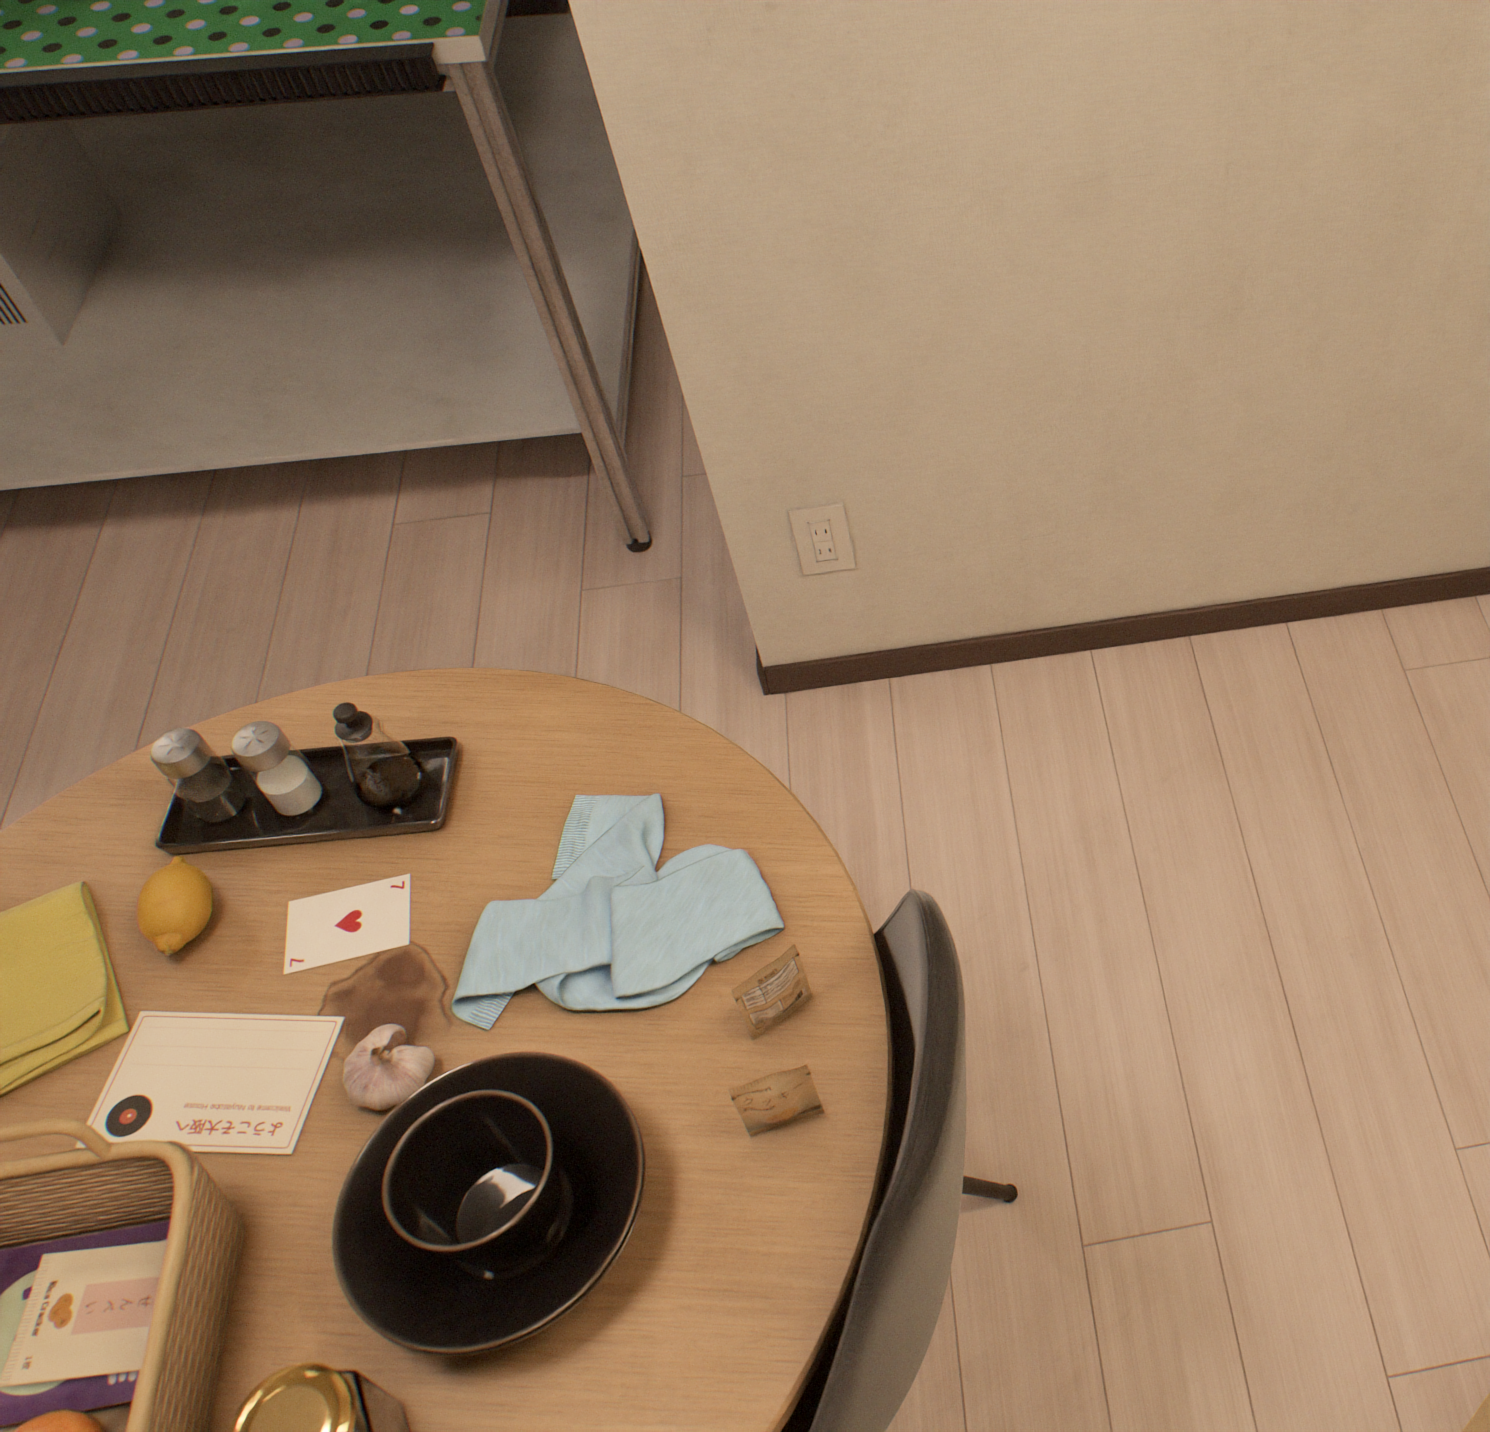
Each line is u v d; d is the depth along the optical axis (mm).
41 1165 942
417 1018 1111
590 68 1465
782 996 1086
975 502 2000
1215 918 1980
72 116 1684
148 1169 966
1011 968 1932
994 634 2208
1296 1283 1690
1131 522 2084
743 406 1808
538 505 2443
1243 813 2084
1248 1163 1776
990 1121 1804
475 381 2285
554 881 1186
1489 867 2033
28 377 2281
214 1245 962
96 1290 961
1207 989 1916
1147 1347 1646
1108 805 2090
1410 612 2318
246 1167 1041
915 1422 1597
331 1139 1054
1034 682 2224
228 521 2414
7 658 2234
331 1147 1050
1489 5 1592
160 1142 952
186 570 2348
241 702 2187
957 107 1567
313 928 1157
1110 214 1700
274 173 2622
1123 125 1619
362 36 1715
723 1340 974
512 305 2400
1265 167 1692
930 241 1683
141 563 2355
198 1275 937
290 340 2341
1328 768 2133
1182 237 1742
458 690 1303
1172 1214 1737
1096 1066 1850
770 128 1546
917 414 1868
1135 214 1707
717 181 1580
